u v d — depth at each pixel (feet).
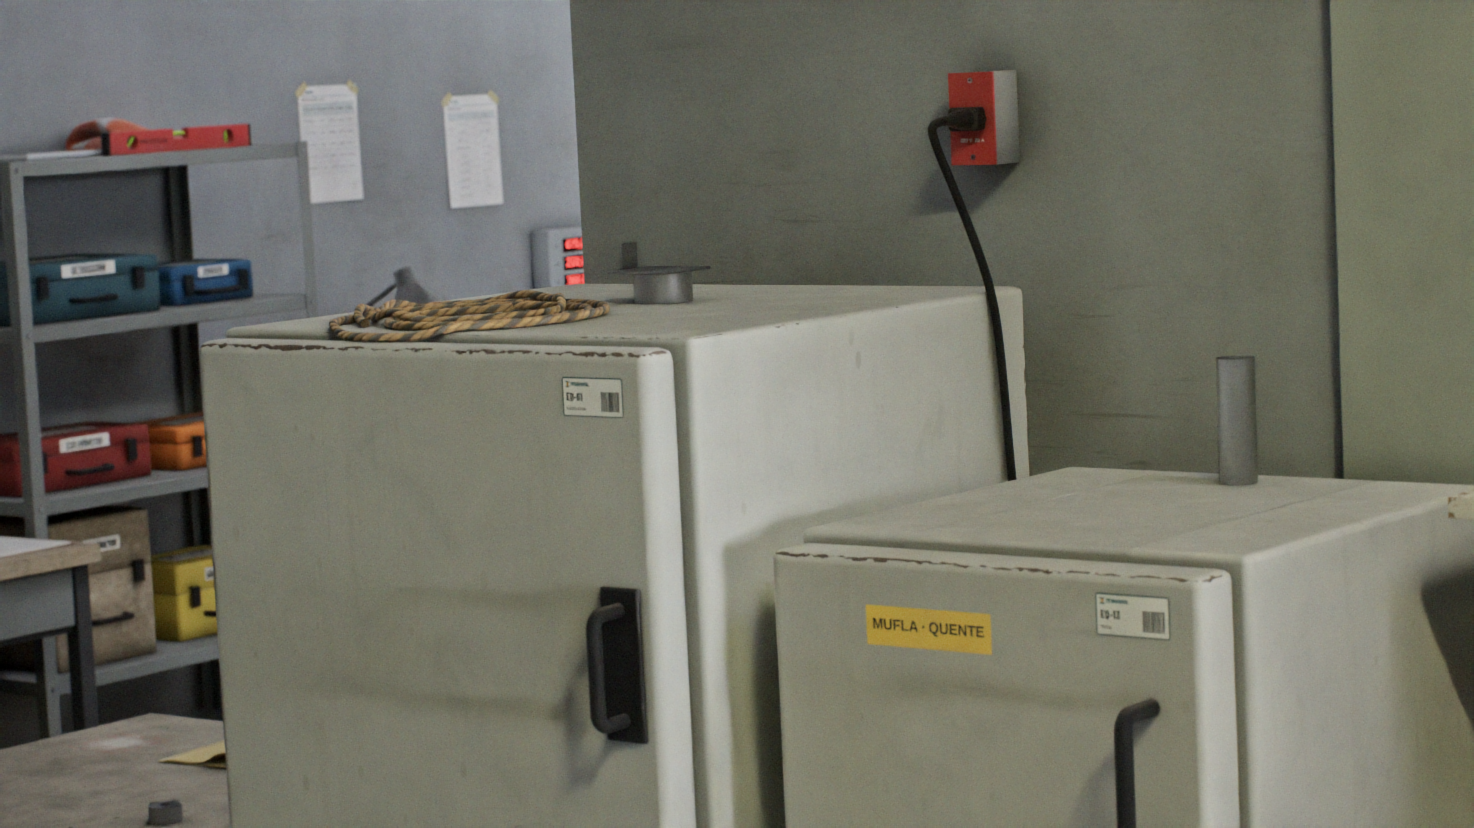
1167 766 9.107
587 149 12.577
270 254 28.119
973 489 11.049
